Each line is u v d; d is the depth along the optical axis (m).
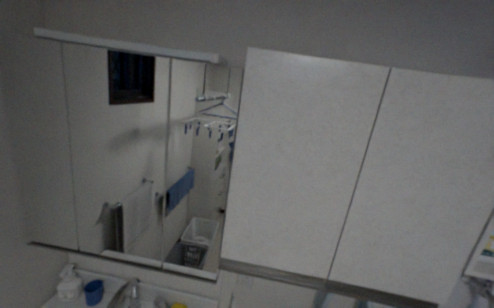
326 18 0.697
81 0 0.769
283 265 0.668
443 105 0.507
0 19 0.685
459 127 0.515
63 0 0.776
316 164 0.577
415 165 0.548
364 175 0.570
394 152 0.546
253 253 0.670
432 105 0.510
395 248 0.612
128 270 1.055
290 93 0.539
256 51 0.524
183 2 0.733
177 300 1.040
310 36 0.715
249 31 0.732
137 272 1.052
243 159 0.596
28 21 0.756
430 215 0.576
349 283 0.658
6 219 0.792
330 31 0.705
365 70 0.507
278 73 0.531
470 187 0.547
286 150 0.577
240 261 0.701
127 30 0.777
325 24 0.702
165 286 1.054
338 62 0.509
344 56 0.719
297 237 0.638
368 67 0.505
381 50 0.702
